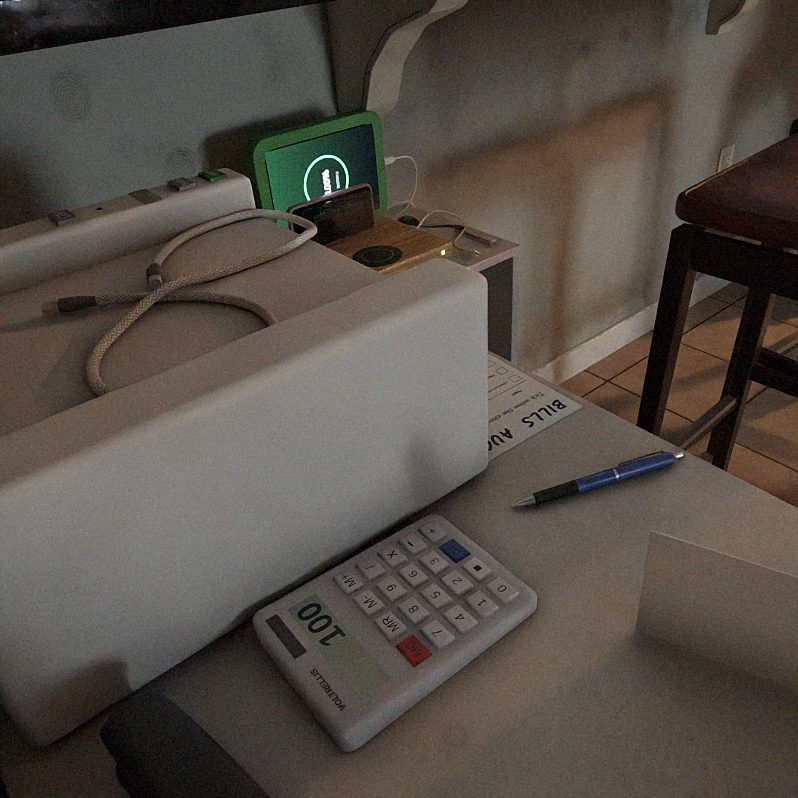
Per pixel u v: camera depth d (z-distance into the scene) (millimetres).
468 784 352
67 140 949
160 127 1017
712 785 344
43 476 315
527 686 393
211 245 608
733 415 1494
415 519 505
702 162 1961
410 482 479
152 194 620
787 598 342
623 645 410
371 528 472
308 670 389
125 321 488
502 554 473
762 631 364
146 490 349
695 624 388
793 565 448
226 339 472
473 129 1389
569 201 1666
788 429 1721
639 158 1770
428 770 359
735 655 387
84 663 368
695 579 366
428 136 1327
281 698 398
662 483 517
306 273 548
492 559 454
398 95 1248
